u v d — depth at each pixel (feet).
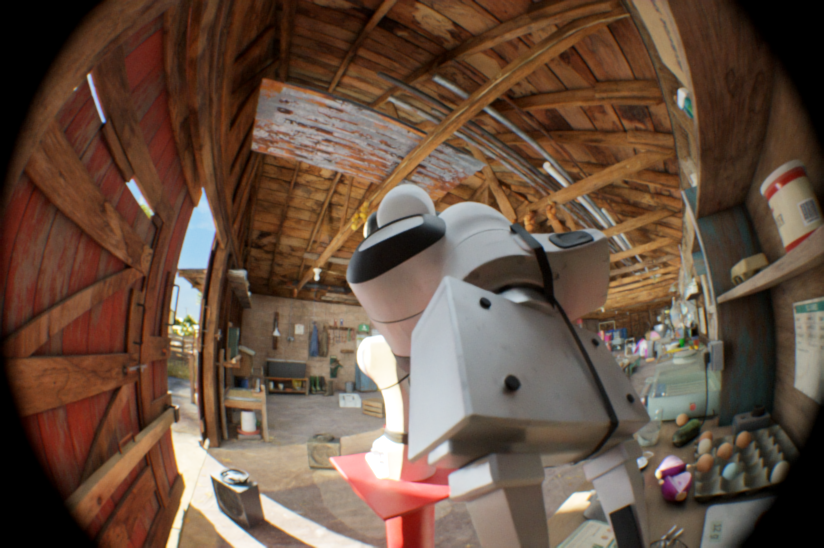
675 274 14.424
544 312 0.456
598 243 0.466
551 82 4.066
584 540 0.534
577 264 0.491
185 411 7.230
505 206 7.716
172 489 1.926
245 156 7.550
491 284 0.502
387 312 0.770
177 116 2.046
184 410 7.293
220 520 2.230
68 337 0.666
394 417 1.843
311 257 11.315
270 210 12.831
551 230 20.308
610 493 0.208
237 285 8.742
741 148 0.579
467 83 5.475
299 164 10.667
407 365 0.900
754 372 0.776
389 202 1.407
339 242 8.832
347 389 18.968
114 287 1.507
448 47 4.095
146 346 2.341
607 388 0.310
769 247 0.705
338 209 14.162
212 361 6.127
